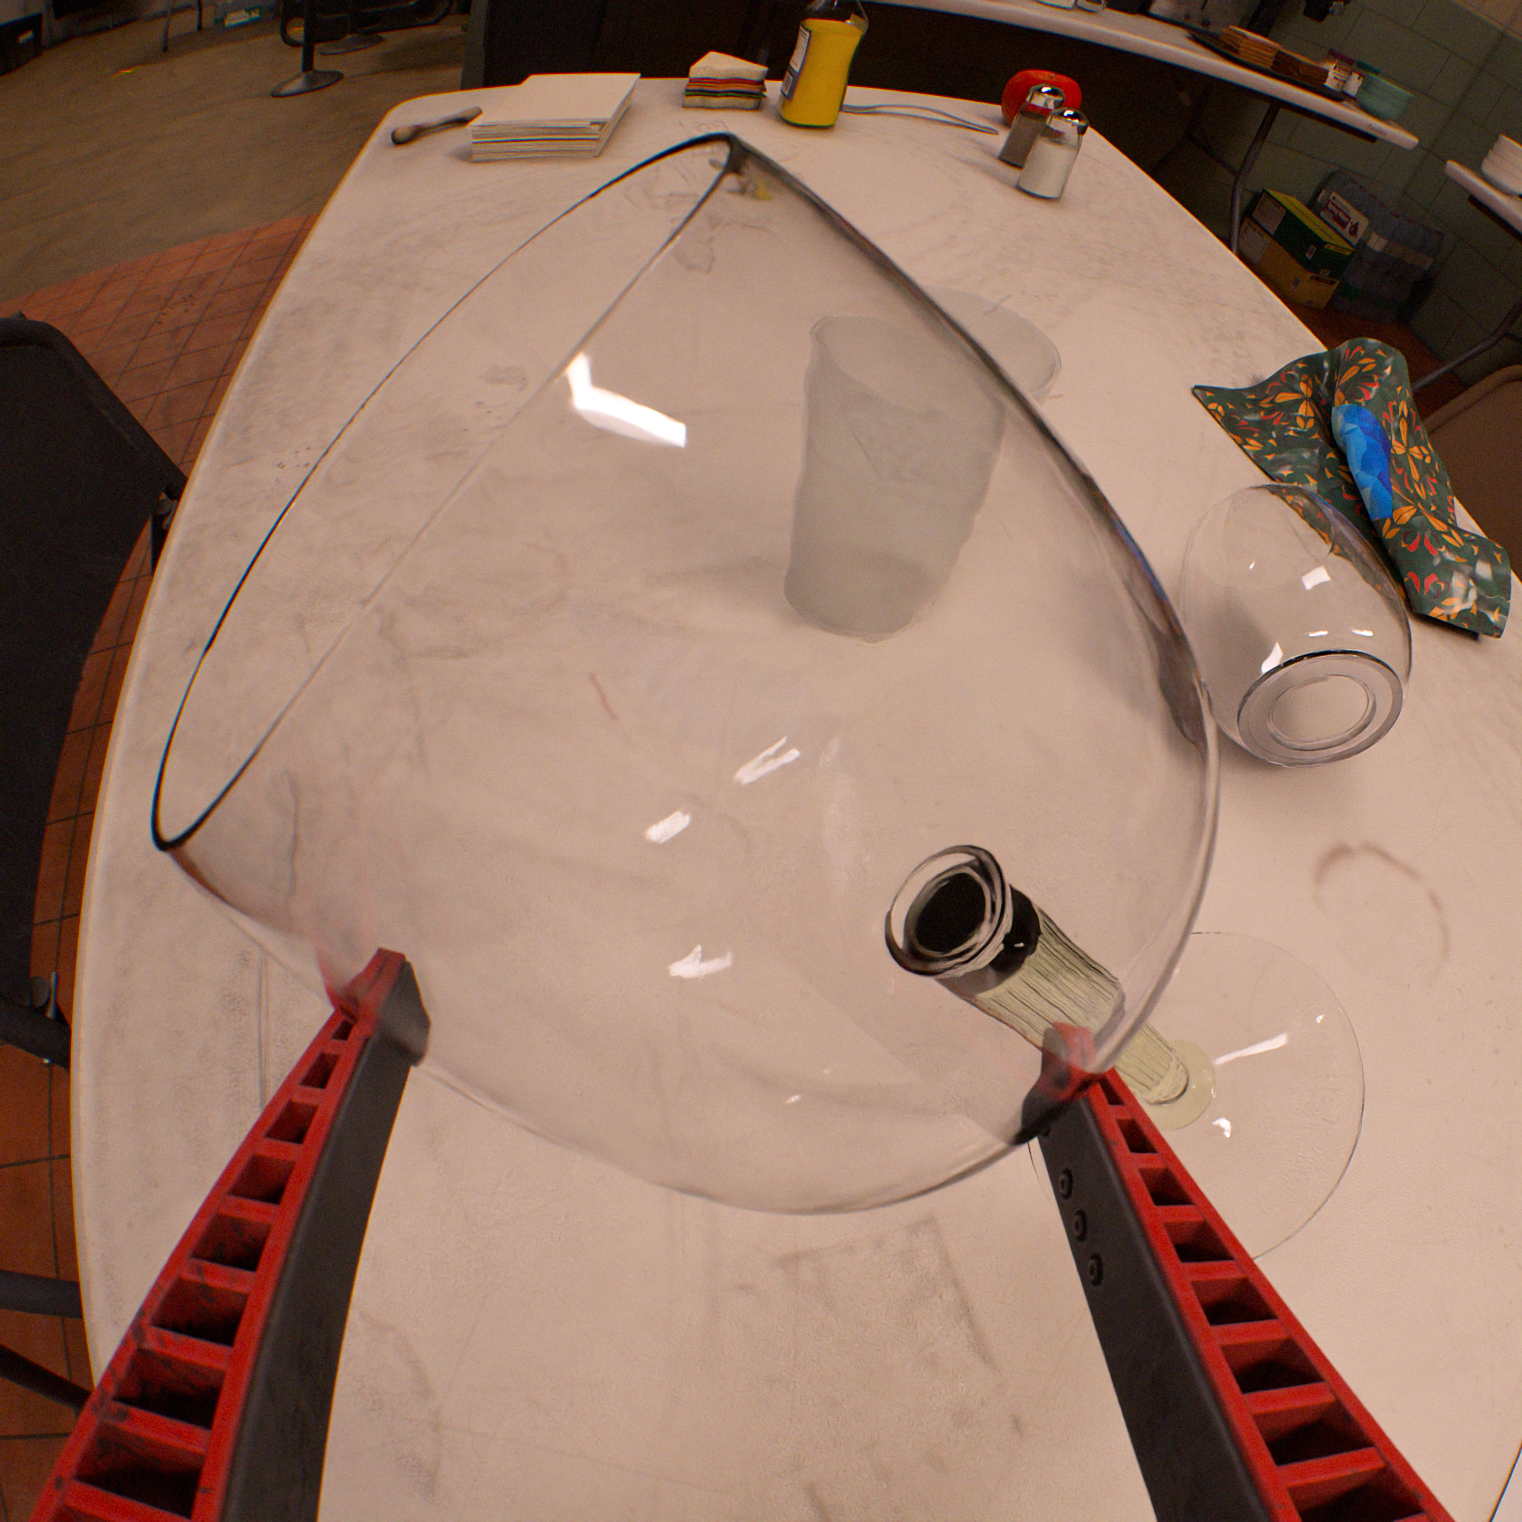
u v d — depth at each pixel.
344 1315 0.073
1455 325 2.803
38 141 1.385
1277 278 2.699
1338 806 0.417
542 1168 0.242
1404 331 2.934
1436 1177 0.341
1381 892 0.401
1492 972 0.402
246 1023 0.221
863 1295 0.258
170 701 0.250
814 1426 0.235
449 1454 0.193
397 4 2.315
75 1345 0.554
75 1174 0.174
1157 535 0.471
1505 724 0.499
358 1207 0.080
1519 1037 0.390
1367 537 0.538
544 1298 0.225
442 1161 0.231
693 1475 0.216
